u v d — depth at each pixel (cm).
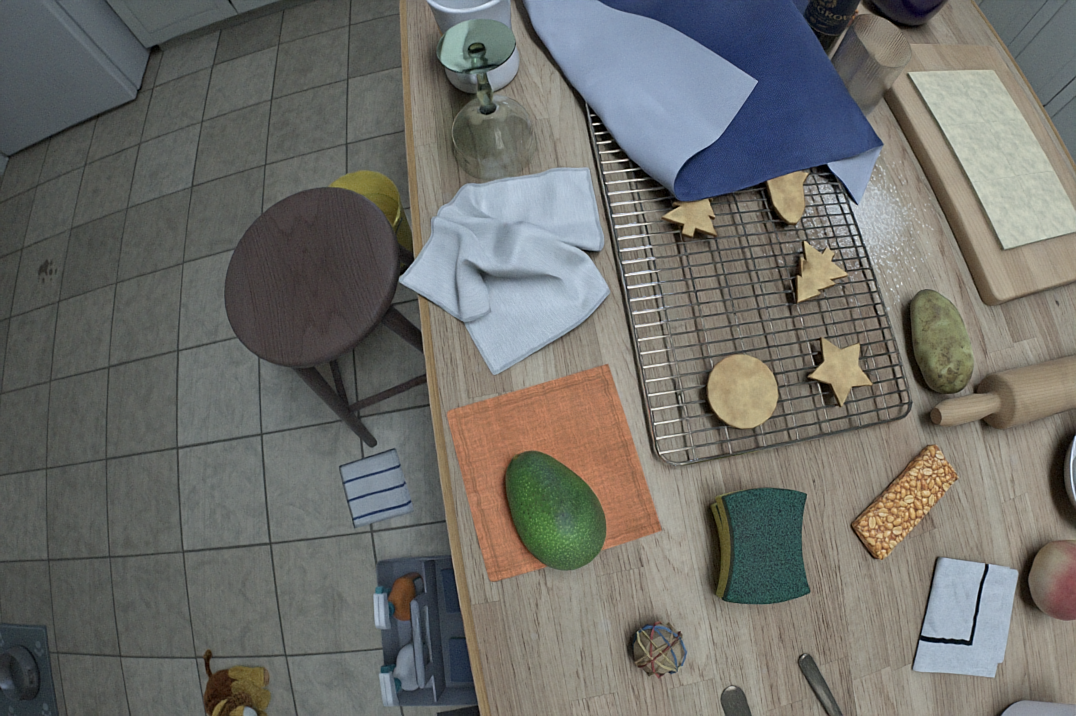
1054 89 137.9
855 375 43.5
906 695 37.6
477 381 46.2
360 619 122.7
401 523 129.6
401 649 111.4
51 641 116.8
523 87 55.2
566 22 54.6
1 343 145.0
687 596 41.0
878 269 48.9
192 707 114.2
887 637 39.3
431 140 53.4
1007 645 38.2
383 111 165.4
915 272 48.8
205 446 135.1
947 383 42.1
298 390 139.4
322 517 129.9
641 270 48.9
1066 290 48.2
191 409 138.1
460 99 54.9
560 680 39.2
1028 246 47.3
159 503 130.3
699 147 47.7
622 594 41.1
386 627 98.7
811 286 45.8
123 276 150.7
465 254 44.4
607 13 54.3
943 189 49.8
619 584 41.4
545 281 47.8
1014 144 50.5
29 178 165.8
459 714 115.8
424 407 138.0
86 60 142.7
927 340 43.5
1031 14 136.4
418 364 141.1
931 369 42.9
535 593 41.3
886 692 37.9
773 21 44.3
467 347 47.1
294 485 132.2
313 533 128.8
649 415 43.7
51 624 118.4
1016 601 39.3
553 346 47.0
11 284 151.8
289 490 131.9
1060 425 43.9
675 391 44.0
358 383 139.8
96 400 138.9
